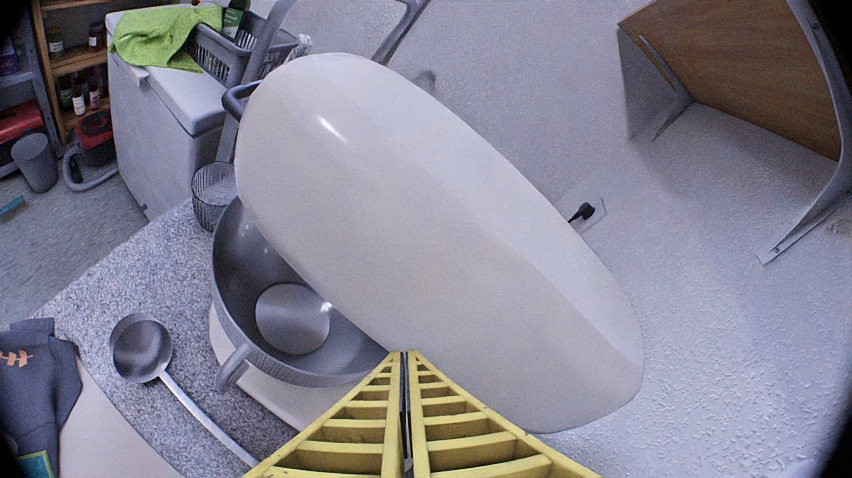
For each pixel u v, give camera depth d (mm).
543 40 639
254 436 274
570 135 754
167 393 236
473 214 132
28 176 533
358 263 142
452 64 772
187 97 507
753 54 156
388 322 157
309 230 144
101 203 863
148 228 318
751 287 178
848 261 83
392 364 109
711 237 268
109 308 232
